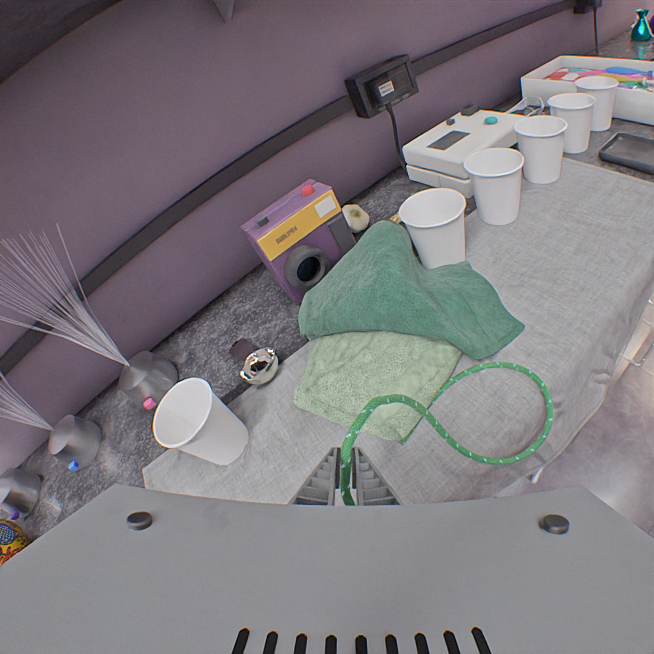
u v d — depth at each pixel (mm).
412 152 511
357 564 56
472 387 298
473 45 536
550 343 287
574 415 313
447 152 460
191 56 370
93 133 361
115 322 504
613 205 352
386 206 546
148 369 436
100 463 429
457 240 361
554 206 395
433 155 476
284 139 482
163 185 443
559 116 418
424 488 256
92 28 295
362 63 482
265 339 455
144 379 429
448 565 53
